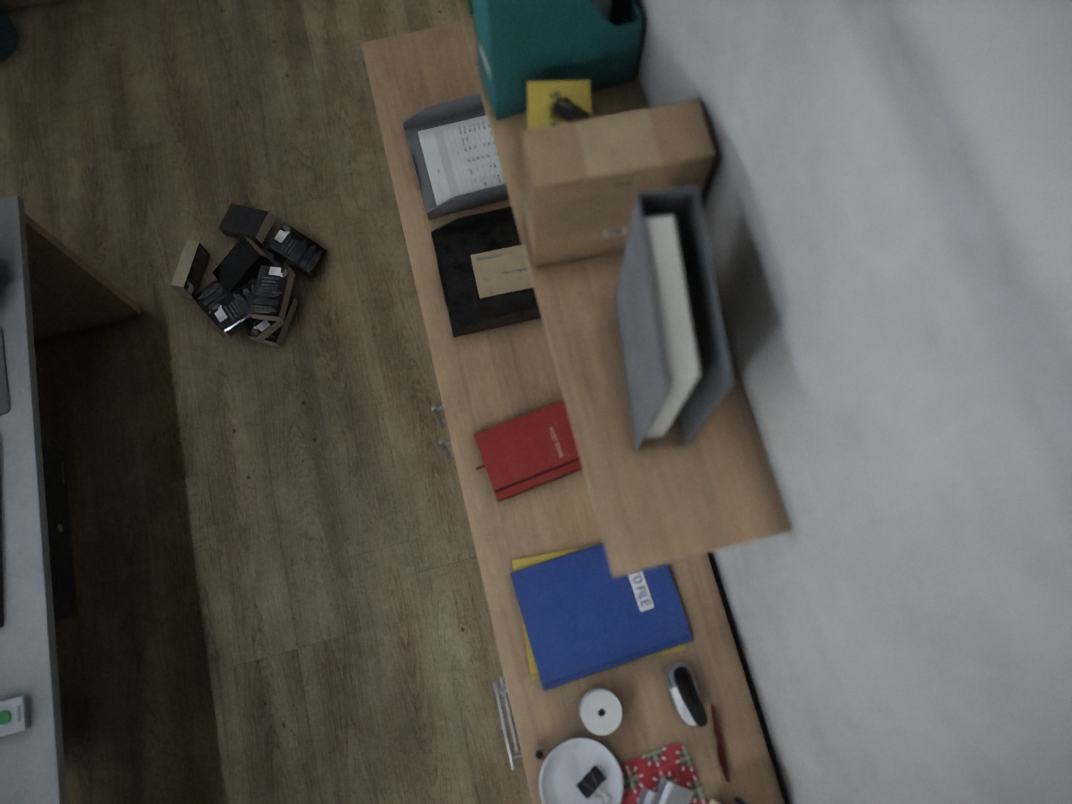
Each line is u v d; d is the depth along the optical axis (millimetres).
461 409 1752
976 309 625
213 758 2373
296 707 2414
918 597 832
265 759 2372
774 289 1014
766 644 1442
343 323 2777
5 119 3020
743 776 1538
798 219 898
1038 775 694
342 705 2415
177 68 3086
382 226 2887
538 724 1565
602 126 1079
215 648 2463
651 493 1175
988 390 634
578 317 1256
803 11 777
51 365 2733
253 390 2706
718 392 960
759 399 1167
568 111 1216
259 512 2586
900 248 709
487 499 1694
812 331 932
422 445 2650
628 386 1208
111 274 2832
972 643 749
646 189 1114
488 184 1905
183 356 2742
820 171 820
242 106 3036
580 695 1581
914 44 303
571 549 1658
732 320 1202
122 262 2846
